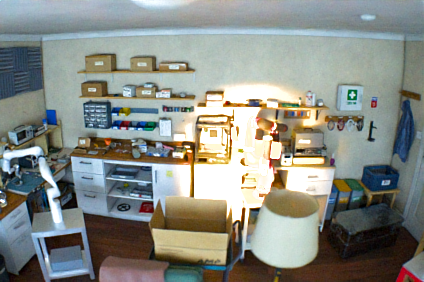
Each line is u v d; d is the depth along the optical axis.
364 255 2.338
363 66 3.051
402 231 2.556
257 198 2.491
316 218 1.061
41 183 2.773
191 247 1.614
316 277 2.184
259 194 2.497
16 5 1.232
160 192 3.145
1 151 2.605
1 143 2.678
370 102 3.099
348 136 3.213
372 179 2.907
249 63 3.291
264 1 1.371
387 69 2.996
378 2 1.127
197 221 1.941
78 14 1.776
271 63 3.247
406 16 1.443
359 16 1.695
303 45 3.147
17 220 2.313
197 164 2.976
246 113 3.391
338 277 2.123
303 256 1.030
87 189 3.310
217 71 3.369
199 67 3.397
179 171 3.063
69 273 2.193
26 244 2.390
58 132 3.823
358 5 1.272
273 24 2.742
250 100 3.218
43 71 3.763
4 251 2.171
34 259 2.476
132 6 1.551
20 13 1.505
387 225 2.316
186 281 1.410
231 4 1.507
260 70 3.282
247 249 2.506
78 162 3.266
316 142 2.813
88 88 3.469
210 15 2.061
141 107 3.599
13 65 3.082
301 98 3.249
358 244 2.340
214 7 1.636
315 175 2.771
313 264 2.368
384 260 2.186
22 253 2.307
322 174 2.756
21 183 2.698
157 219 1.815
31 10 1.437
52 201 2.162
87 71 3.430
